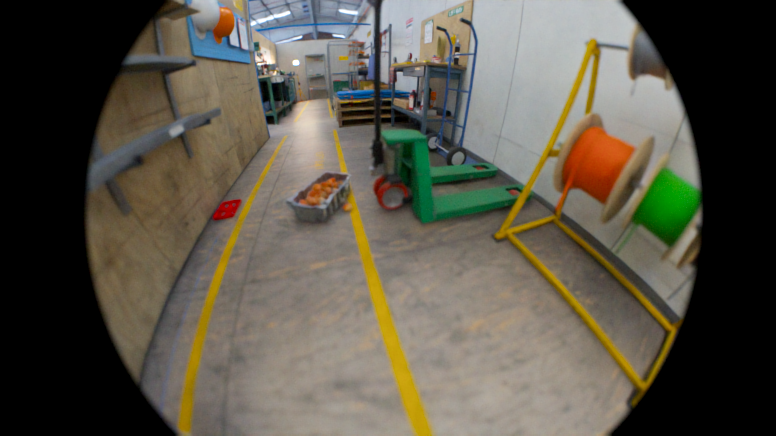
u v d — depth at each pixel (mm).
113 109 366
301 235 1001
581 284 743
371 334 621
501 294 740
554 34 861
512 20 1094
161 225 648
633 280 707
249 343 548
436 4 1843
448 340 604
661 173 387
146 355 401
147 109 550
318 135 2560
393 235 1022
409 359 556
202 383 406
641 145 412
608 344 482
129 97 434
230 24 1013
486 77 1535
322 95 7119
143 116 532
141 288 474
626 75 582
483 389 470
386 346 589
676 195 338
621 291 677
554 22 825
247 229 1019
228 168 1374
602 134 593
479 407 430
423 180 1017
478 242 986
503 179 1593
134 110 475
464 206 1095
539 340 572
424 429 394
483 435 367
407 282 796
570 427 328
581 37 720
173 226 729
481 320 656
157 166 642
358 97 2755
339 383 489
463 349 576
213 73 1102
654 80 463
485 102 1631
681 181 335
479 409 425
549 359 512
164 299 581
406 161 1137
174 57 524
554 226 1094
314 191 1199
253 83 1956
